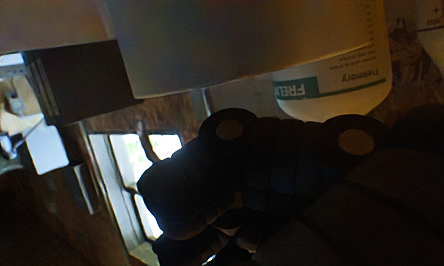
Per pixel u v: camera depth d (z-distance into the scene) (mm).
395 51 583
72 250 3262
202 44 130
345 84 281
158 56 142
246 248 126
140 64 152
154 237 2075
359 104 290
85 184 2061
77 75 869
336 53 138
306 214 50
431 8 333
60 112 835
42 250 3427
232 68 130
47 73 815
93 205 2095
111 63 941
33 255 3360
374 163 52
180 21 131
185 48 133
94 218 2374
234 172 91
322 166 79
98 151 1923
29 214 4720
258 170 87
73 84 861
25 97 1710
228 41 128
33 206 4373
